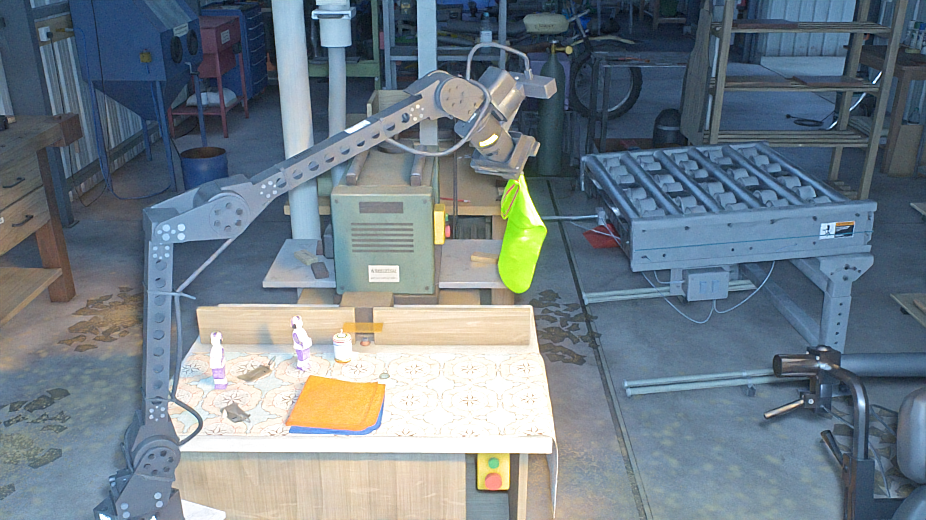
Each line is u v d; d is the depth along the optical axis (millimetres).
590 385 3360
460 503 1647
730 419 3135
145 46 5292
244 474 1624
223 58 7065
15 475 2825
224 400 1663
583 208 5365
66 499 2709
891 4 7173
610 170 3678
